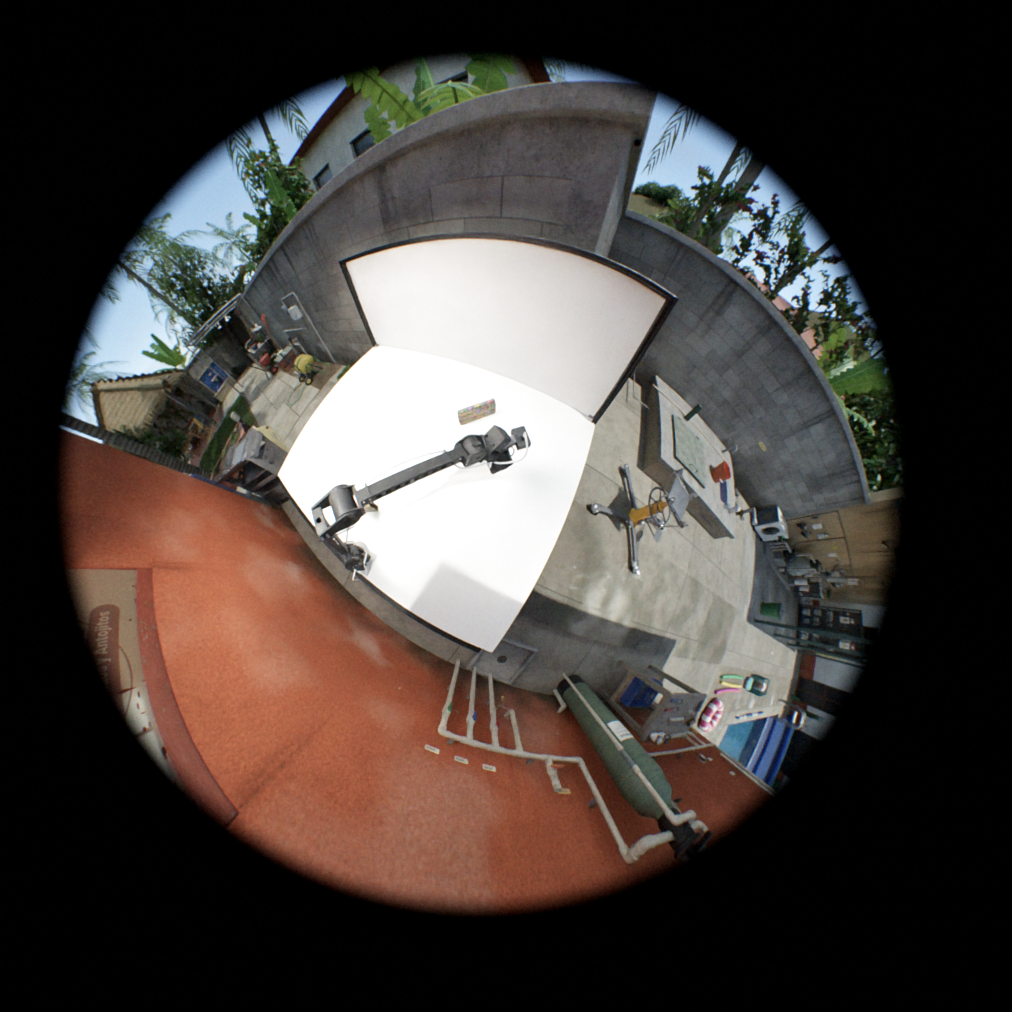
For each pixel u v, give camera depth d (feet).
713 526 4.759
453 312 2.714
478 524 2.931
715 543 5.009
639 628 4.395
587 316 1.784
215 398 9.320
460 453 1.925
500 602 2.592
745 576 3.989
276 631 1.544
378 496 1.603
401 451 3.278
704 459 4.986
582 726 1.929
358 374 3.964
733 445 4.362
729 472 3.983
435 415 3.478
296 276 2.479
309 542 5.435
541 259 1.299
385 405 3.591
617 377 2.358
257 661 0.820
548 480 3.116
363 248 1.865
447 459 1.853
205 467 6.752
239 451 3.104
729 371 2.943
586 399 3.161
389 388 3.732
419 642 4.631
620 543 5.445
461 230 1.461
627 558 5.277
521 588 2.650
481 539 2.868
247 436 3.063
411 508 2.999
